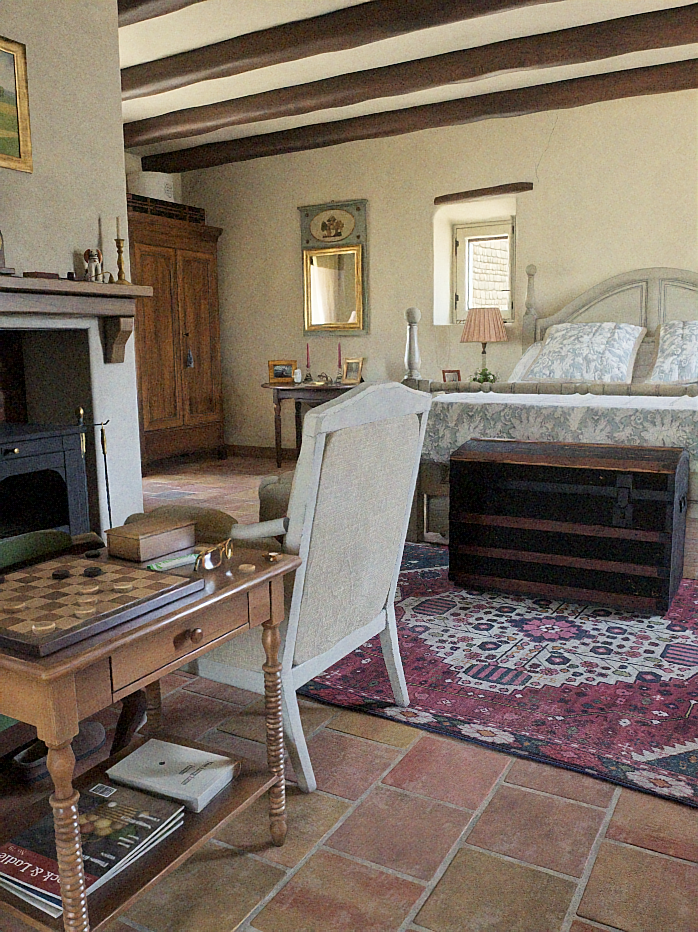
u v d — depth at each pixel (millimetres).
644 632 2691
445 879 1469
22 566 1500
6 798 1755
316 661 1859
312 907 1400
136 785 1479
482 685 2299
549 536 2991
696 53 4429
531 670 2398
